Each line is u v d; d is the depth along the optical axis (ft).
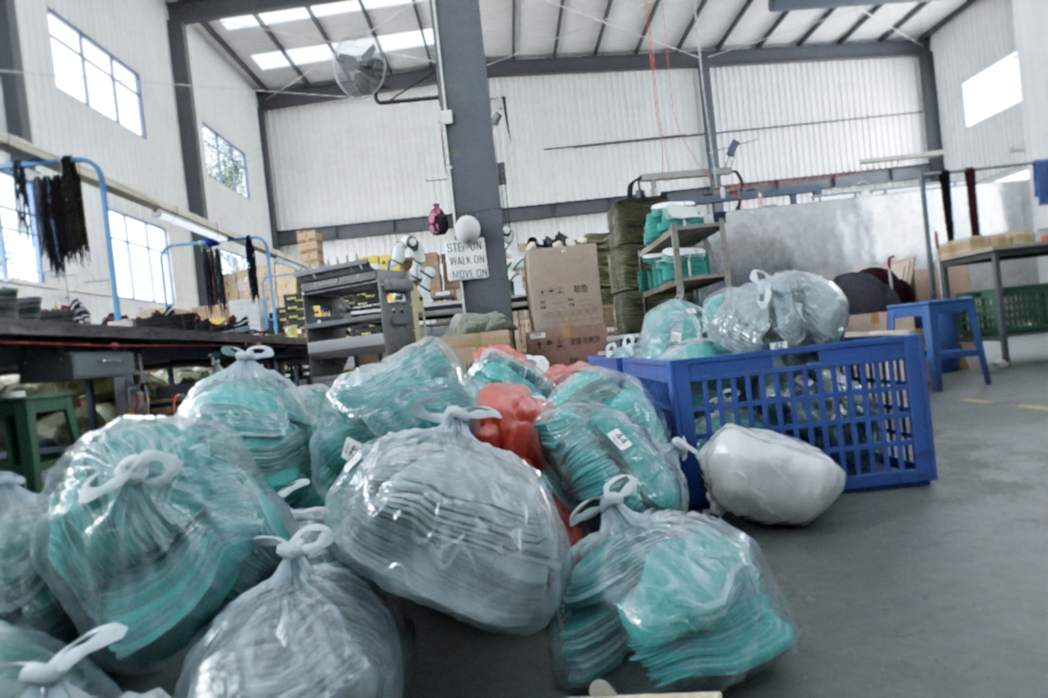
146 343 12.899
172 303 51.269
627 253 23.194
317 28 62.855
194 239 55.276
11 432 10.159
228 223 63.205
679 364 5.539
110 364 11.095
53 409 9.737
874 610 3.346
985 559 3.863
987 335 15.357
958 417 8.754
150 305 47.870
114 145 45.509
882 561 3.988
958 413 9.073
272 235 74.610
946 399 10.534
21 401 9.241
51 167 13.124
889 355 5.554
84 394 19.983
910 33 75.603
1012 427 7.705
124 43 48.417
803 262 29.177
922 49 76.280
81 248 12.559
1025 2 28.683
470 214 16.541
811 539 4.513
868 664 2.841
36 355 10.768
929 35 75.107
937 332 11.676
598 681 2.041
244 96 71.054
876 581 3.702
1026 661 2.748
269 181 74.589
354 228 75.341
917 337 5.547
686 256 14.778
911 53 76.259
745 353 5.540
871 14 69.660
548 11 66.078
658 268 15.765
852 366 6.722
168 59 54.897
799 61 75.986
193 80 59.152
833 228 29.197
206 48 62.763
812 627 3.229
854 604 3.437
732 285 29.122
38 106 38.315
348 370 33.676
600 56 75.358
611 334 32.903
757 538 4.651
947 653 2.868
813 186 29.457
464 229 15.983
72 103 41.539
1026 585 3.464
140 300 46.756
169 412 21.284
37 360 10.155
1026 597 3.327
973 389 11.401
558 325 15.717
